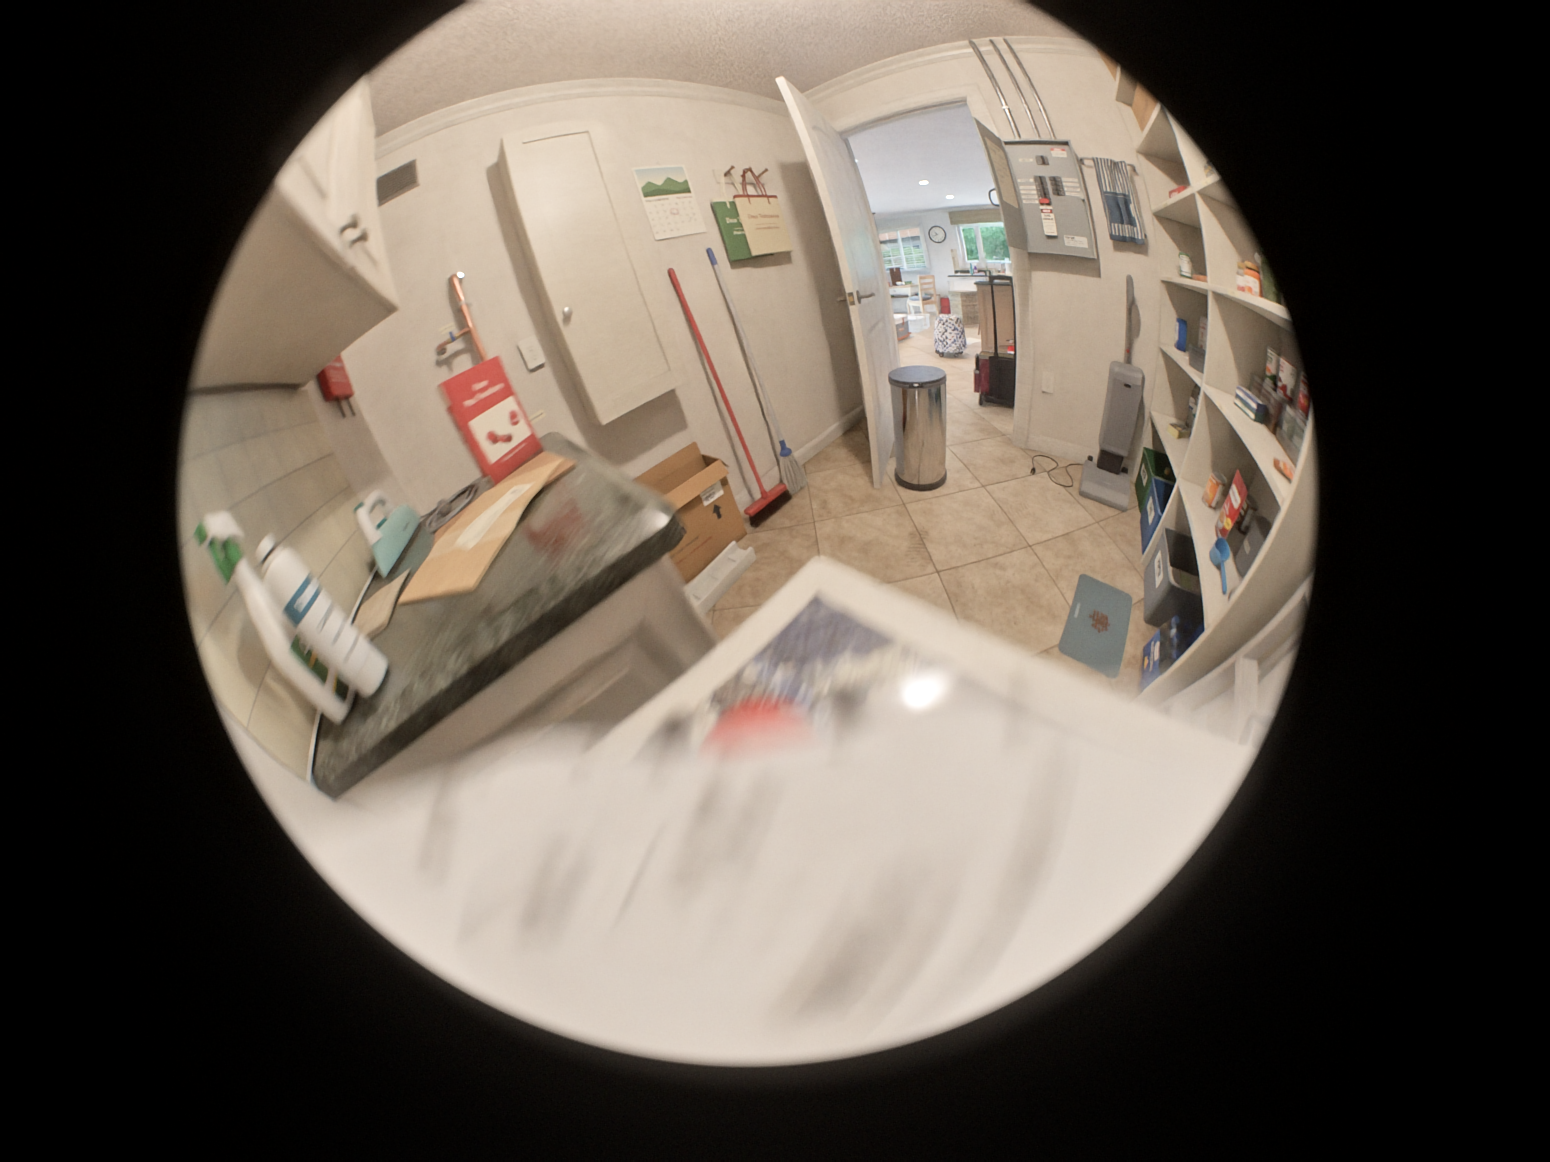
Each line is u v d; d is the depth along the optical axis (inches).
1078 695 4.04
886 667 6.79
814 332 73.62
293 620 3.15
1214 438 11.58
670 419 56.80
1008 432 68.26
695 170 42.28
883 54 19.54
